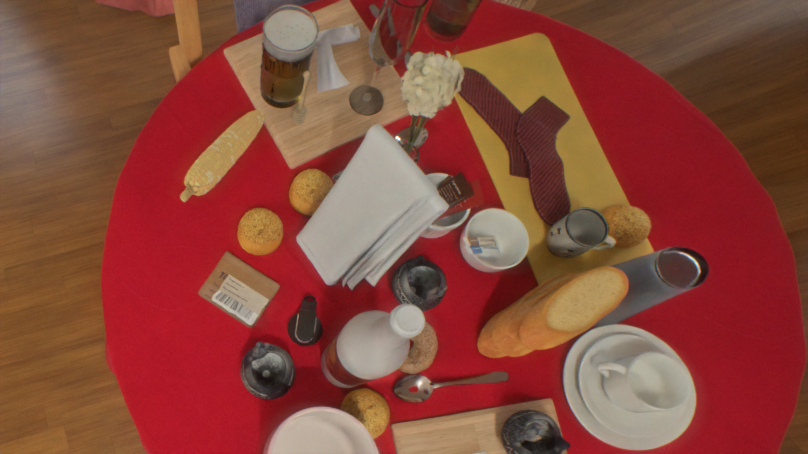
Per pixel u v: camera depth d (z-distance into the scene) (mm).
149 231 824
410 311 514
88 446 1486
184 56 1050
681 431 762
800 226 1681
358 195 678
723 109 1765
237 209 836
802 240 1672
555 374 792
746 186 864
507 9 931
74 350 1544
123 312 795
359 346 594
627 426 759
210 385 775
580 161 868
